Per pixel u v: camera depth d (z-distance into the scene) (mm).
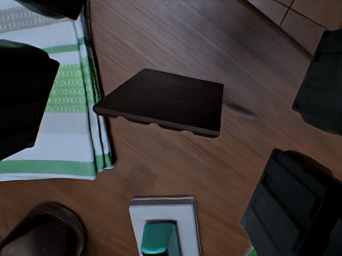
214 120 195
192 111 201
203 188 329
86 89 267
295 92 296
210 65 285
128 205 334
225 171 323
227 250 359
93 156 283
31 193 326
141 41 274
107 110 173
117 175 321
